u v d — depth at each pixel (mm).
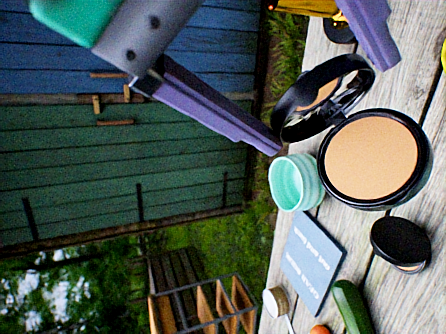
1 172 1621
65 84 1567
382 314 464
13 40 1401
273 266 796
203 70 1840
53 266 18795
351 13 120
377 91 427
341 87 179
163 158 1985
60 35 1467
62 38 1475
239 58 1903
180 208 2219
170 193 2125
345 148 199
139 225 2170
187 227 5305
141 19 92
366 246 479
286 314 758
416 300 405
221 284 2880
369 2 117
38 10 83
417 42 365
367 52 149
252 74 1988
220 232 3422
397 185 169
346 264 528
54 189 1776
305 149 603
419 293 400
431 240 376
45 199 1780
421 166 162
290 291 725
